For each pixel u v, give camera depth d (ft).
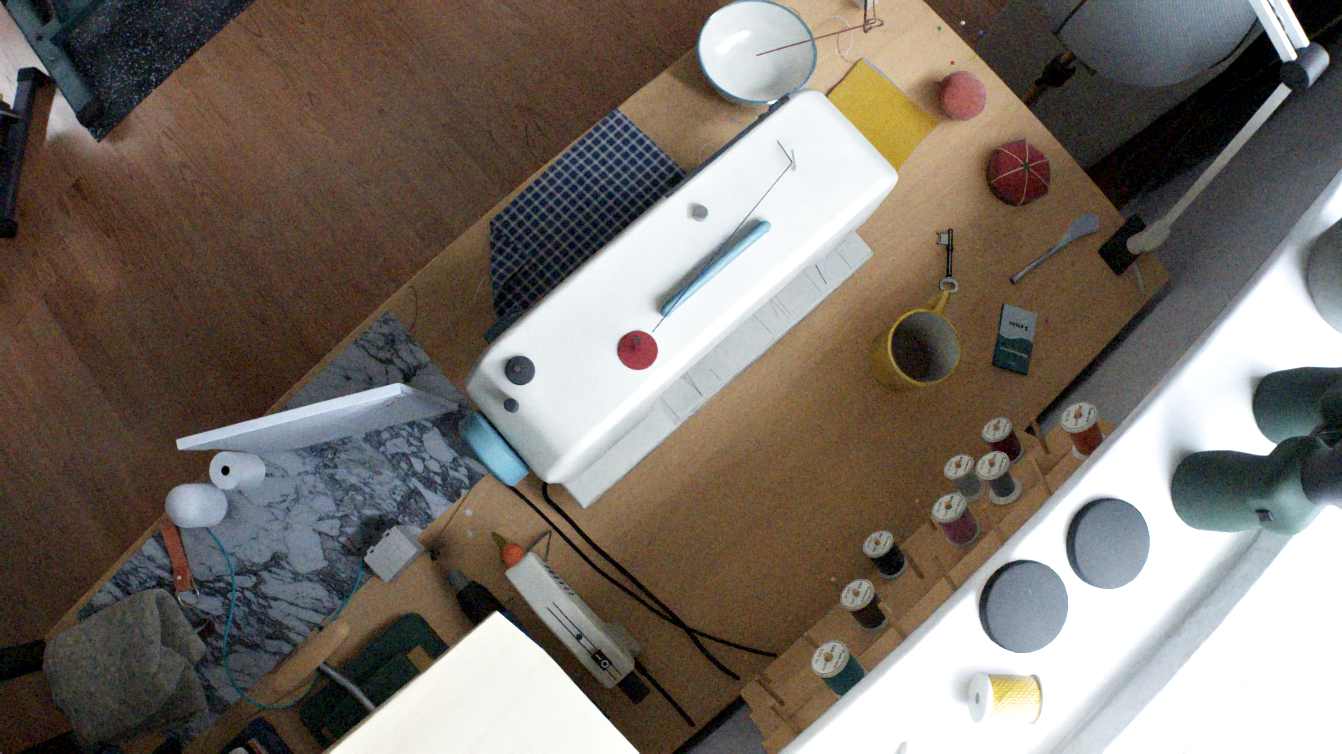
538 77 5.576
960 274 3.042
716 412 2.995
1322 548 1.513
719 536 2.965
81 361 5.399
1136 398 2.463
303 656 2.570
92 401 5.380
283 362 5.418
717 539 2.964
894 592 2.398
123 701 2.708
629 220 3.035
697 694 2.925
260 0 5.604
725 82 3.042
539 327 2.028
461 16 5.605
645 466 2.978
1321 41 4.540
